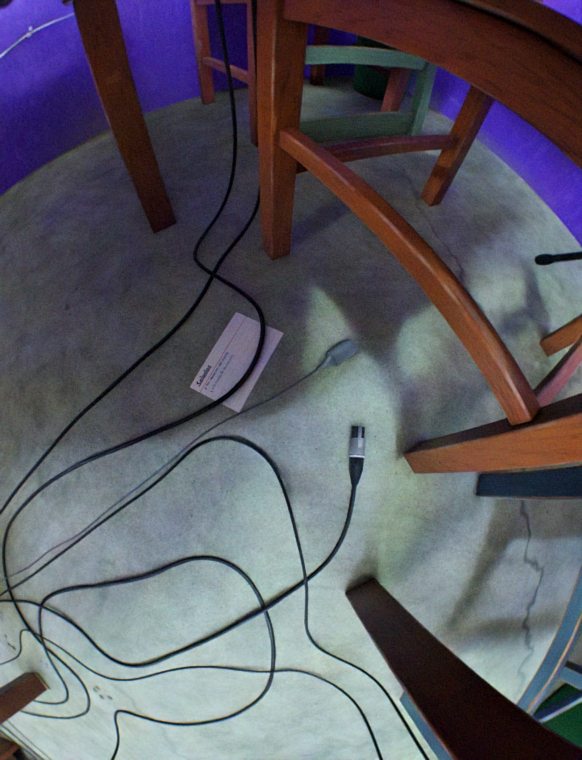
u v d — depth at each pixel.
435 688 0.121
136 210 0.510
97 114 0.548
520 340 0.473
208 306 0.457
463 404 0.435
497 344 0.191
